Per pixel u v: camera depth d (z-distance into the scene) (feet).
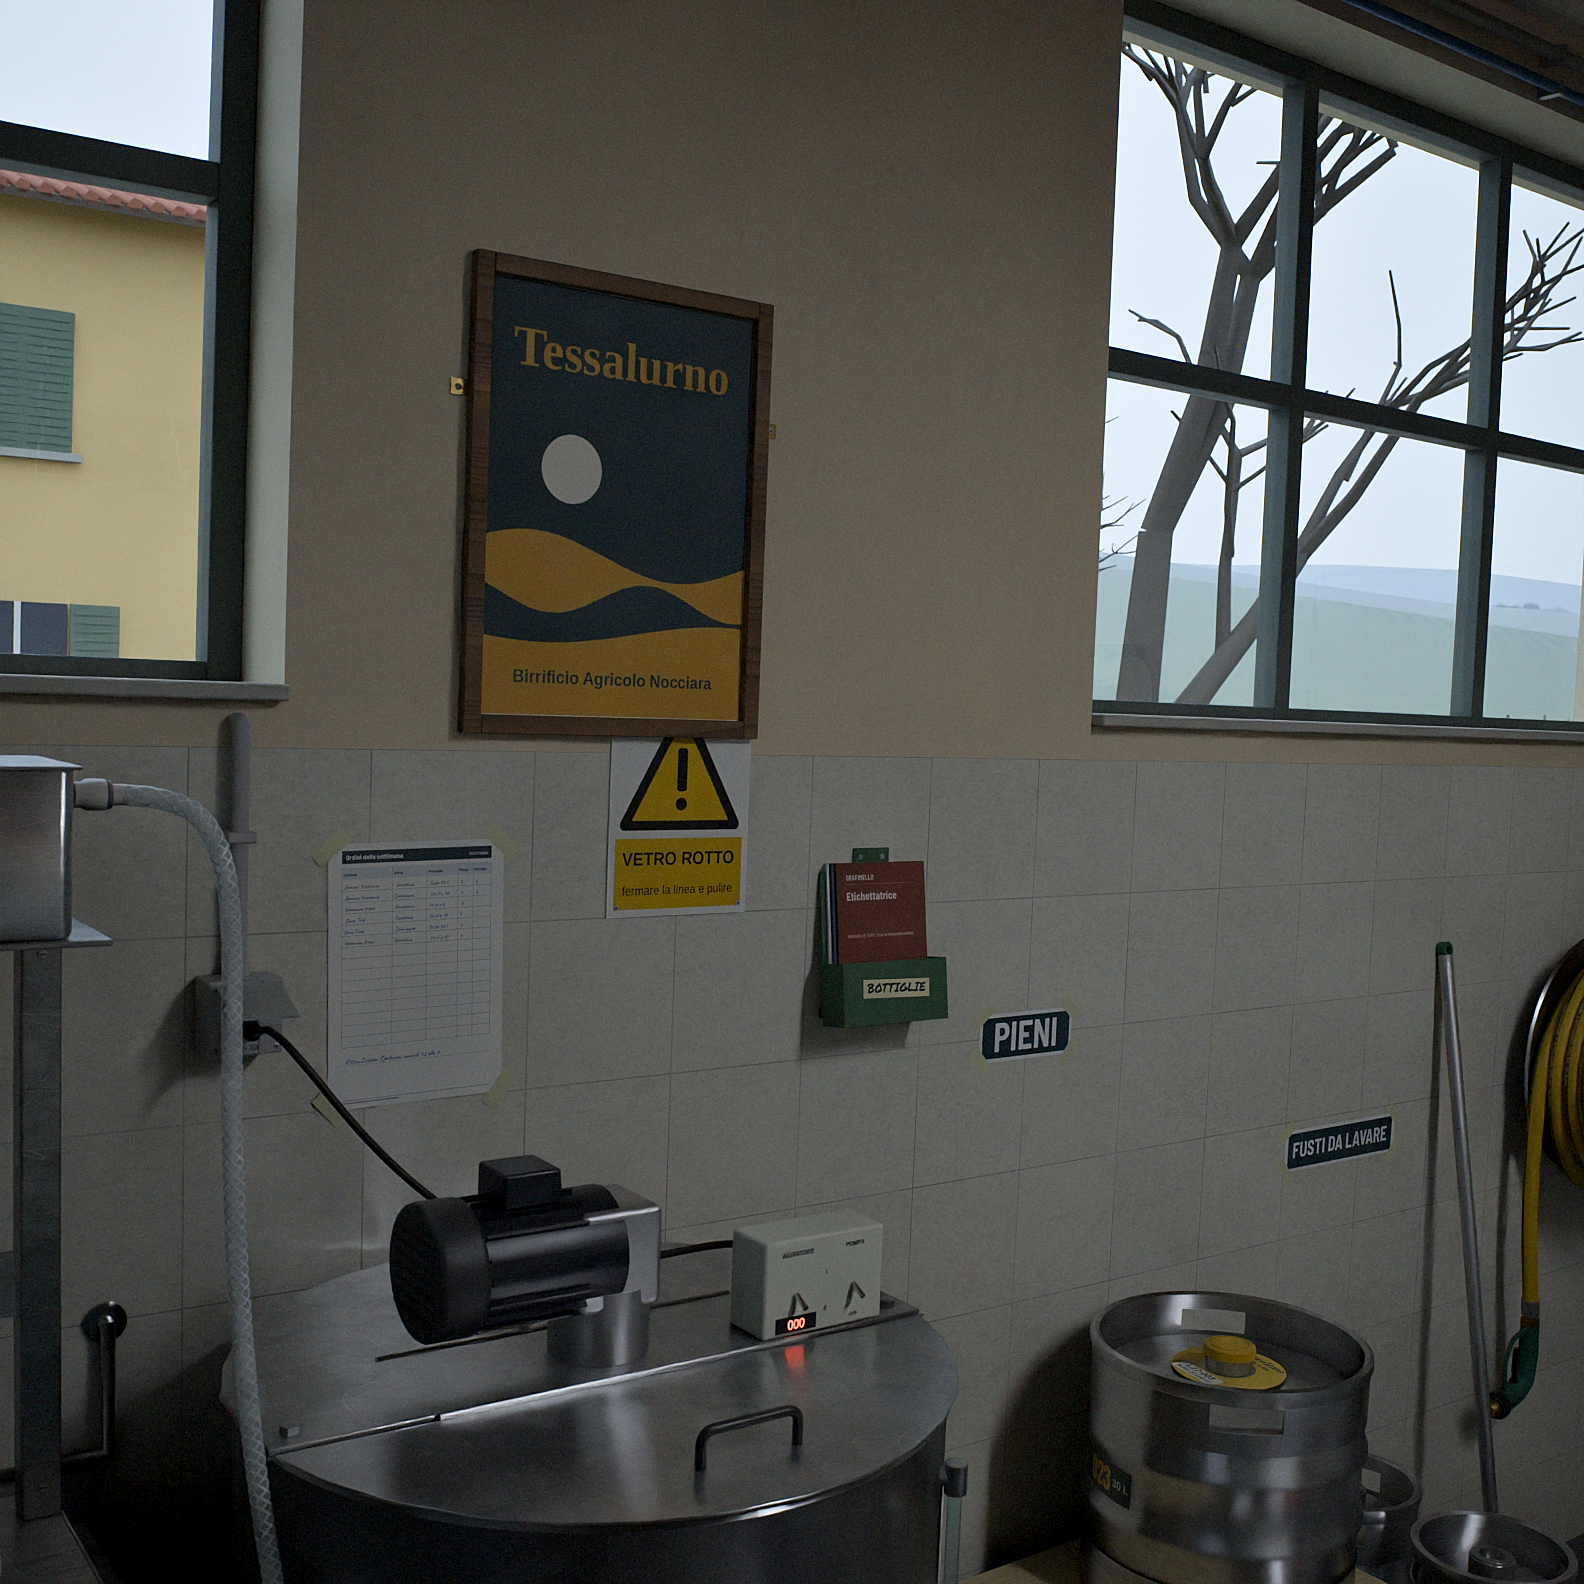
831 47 7.152
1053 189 7.917
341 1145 6.279
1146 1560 7.591
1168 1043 8.793
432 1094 6.467
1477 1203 10.531
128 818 5.758
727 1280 6.291
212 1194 6.016
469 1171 6.584
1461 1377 10.585
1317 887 9.391
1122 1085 8.621
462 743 6.437
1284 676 9.826
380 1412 4.984
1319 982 9.464
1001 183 7.735
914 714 7.673
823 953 7.407
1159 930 8.691
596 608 6.692
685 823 7.014
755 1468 4.755
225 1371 5.258
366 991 6.286
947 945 7.886
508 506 6.446
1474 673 10.895
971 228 7.655
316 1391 5.111
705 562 6.961
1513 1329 10.885
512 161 6.373
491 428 6.382
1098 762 8.354
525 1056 6.686
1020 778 8.068
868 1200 7.731
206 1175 5.999
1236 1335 8.595
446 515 6.332
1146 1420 7.574
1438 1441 10.497
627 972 6.922
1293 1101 9.413
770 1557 4.600
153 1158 5.888
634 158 6.664
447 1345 5.504
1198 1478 7.425
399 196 6.134
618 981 6.901
